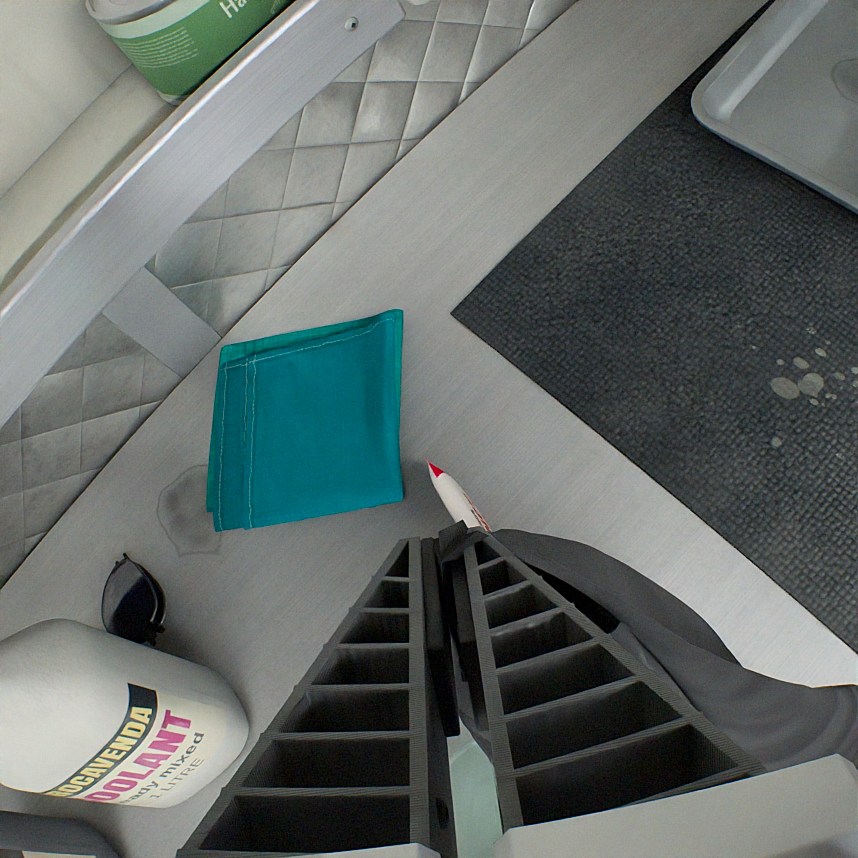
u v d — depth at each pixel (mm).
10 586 702
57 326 429
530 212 666
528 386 616
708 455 556
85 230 407
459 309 651
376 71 654
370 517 618
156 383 702
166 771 530
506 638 107
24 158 492
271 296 716
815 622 501
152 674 509
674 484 557
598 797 81
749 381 564
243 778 84
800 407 547
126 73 497
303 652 598
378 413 626
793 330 566
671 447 566
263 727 588
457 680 155
